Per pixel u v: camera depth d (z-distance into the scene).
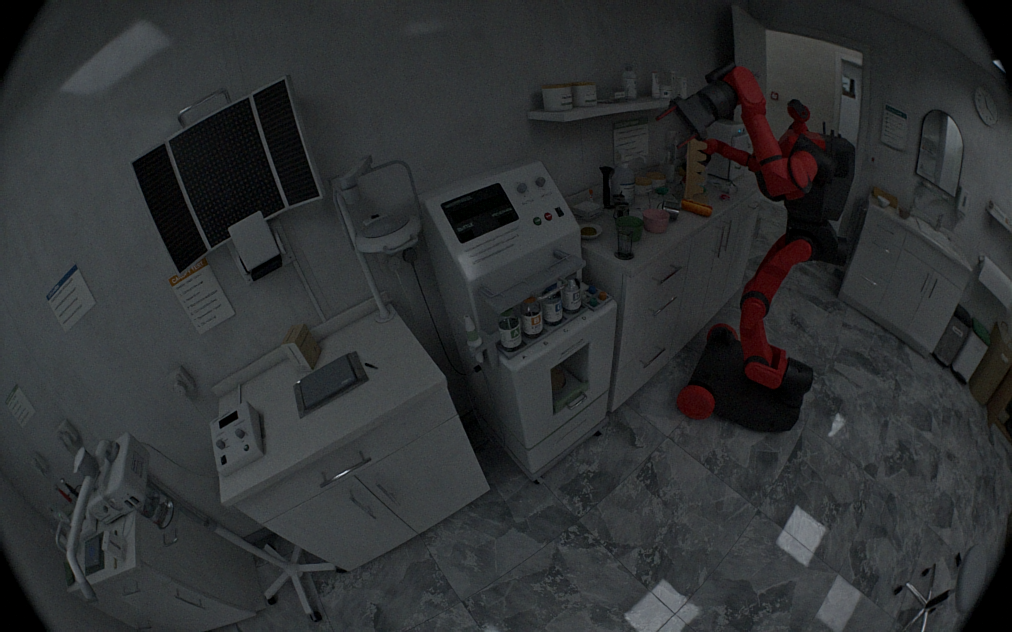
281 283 0.946
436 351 1.450
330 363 0.966
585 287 1.207
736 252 1.767
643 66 1.360
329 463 0.812
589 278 1.287
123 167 0.469
